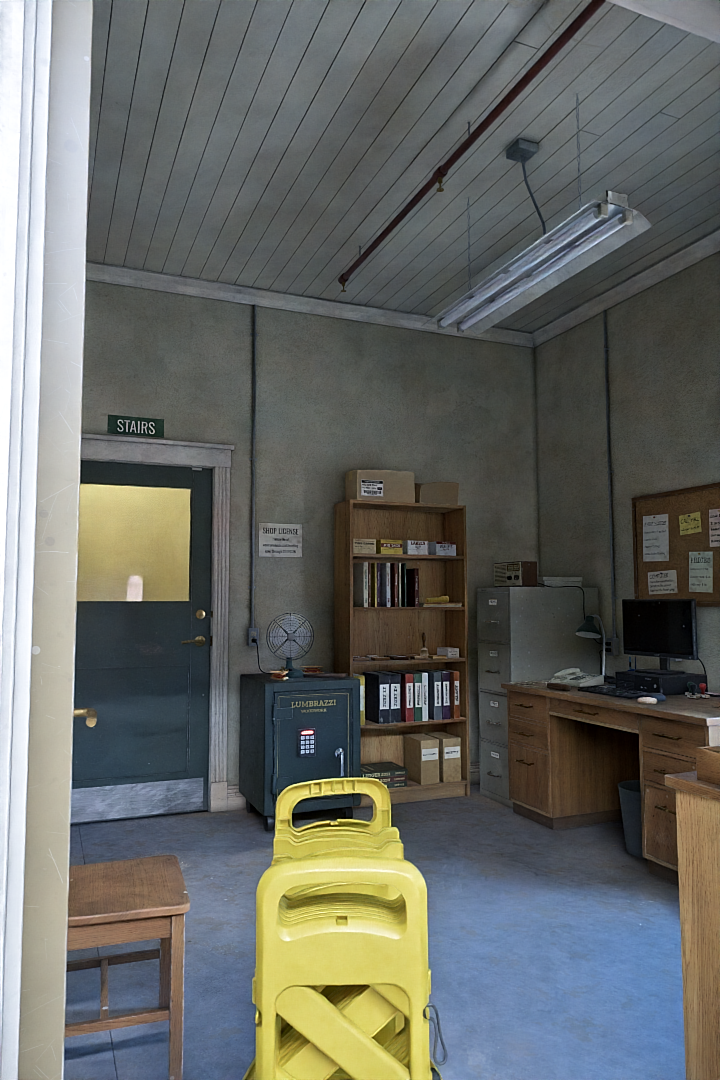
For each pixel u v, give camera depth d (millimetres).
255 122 3110
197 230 4007
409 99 2969
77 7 754
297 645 4332
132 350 4484
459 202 3735
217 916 2961
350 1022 1246
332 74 2827
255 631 4593
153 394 4512
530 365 5587
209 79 2853
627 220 2726
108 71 2810
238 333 4743
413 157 3356
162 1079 1948
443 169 3279
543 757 4134
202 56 2732
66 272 730
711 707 3414
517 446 5488
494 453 5408
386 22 2575
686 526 4210
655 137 3219
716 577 4013
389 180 3538
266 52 2714
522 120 3101
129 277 4482
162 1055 2051
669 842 3292
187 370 4601
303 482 4834
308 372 4905
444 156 3349
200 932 2818
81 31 753
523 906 3051
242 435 4703
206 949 2679
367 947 1236
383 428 5083
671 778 1587
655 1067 1993
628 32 2624
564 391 5266
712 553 4040
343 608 4669
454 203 3744
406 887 1245
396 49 2701
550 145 3270
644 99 2978
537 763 4182
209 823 4213
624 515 4683
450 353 5330
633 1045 2092
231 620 4589
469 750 5148
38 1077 669
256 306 4786
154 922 1942
